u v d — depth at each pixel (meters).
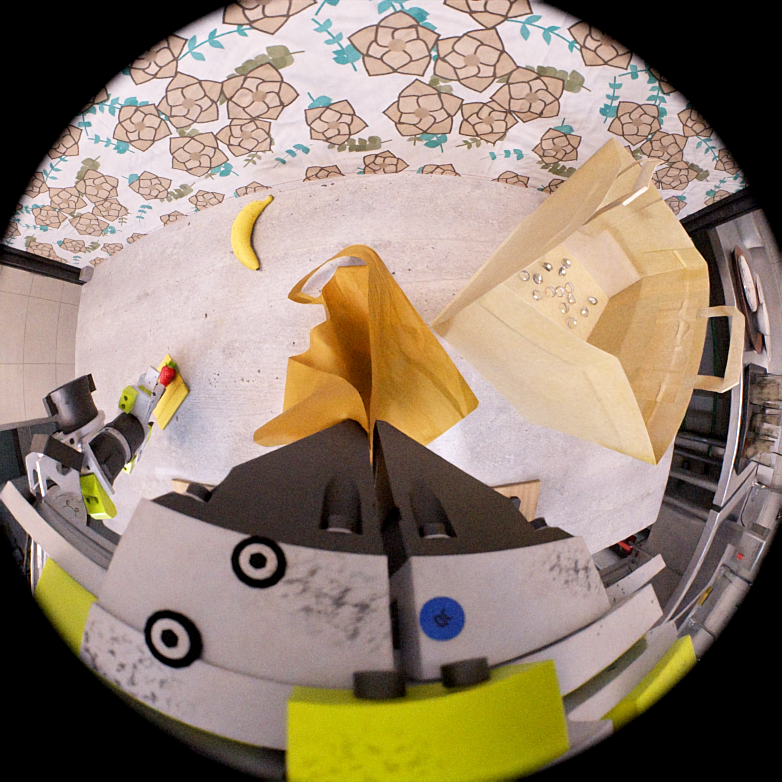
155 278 0.376
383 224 0.377
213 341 0.384
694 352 0.152
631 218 0.207
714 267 0.463
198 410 0.390
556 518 0.403
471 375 0.389
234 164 0.278
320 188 0.372
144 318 0.380
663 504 0.526
